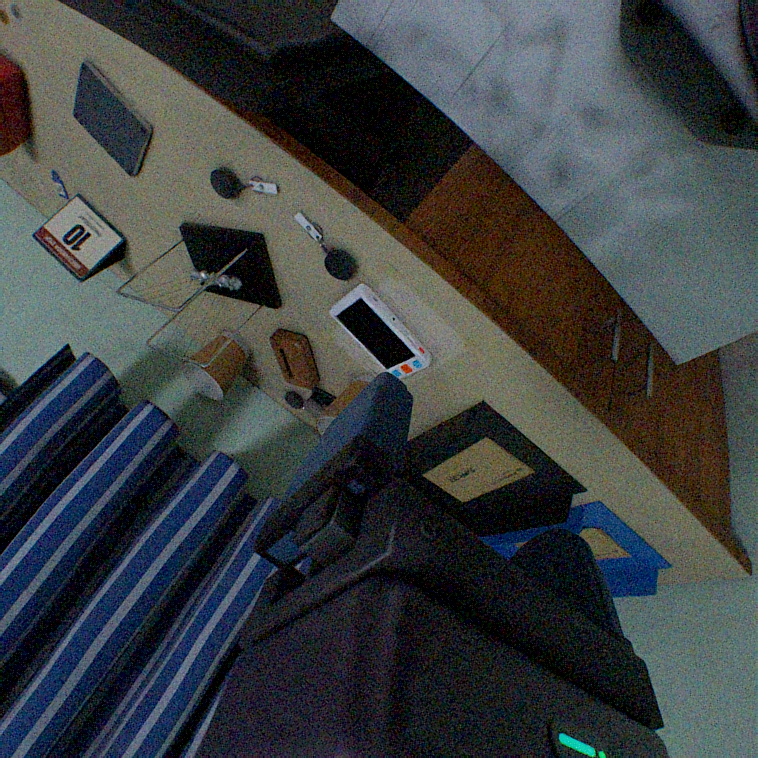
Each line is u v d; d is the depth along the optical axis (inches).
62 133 25.18
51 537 21.92
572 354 25.10
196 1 11.43
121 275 35.38
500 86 13.54
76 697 19.07
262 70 12.57
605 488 26.18
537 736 2.21
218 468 26.98
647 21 8.80
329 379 31.82
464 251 23.96
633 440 23.28
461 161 28.22
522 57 12.52
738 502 30.47
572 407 22.73
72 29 18.52
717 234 13.35
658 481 23.44
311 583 3.15
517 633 2.86
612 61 11.34
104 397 27.72
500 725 2.11
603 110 12.54
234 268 26.24
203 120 19.92
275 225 23.20
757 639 22.69
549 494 29.23
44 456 24.22
